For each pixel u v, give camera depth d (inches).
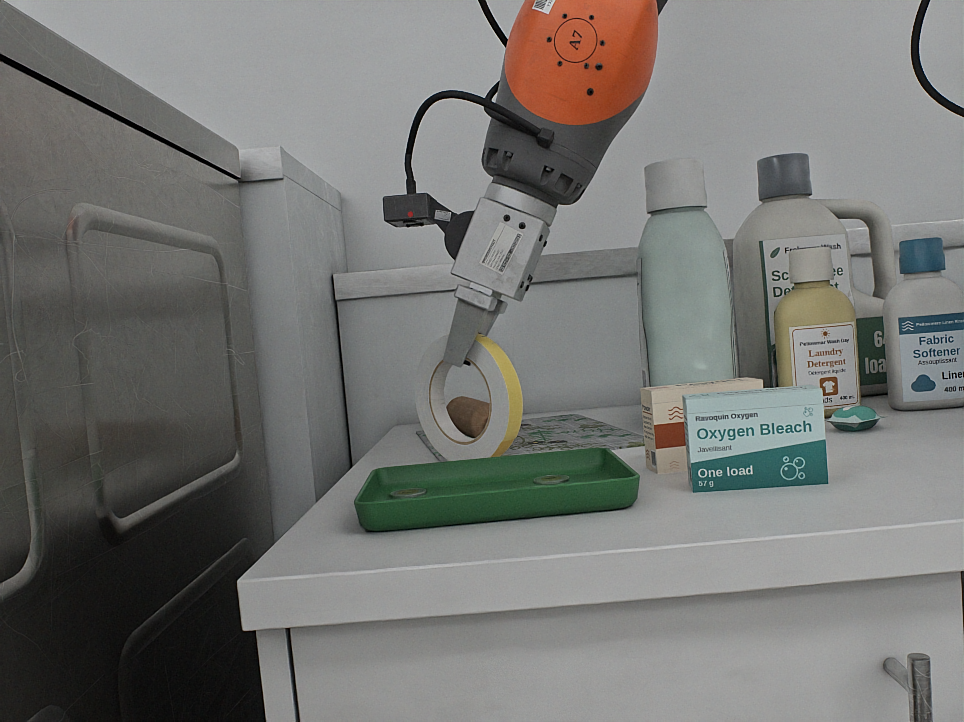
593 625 20.20
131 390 24.57
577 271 46.35
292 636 20.34
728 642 20.16
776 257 40.91
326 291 45.08
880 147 50.97
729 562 19.07
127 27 51.39
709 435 23.95
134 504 24.11
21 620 18.13
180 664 26.22
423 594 19.23
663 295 35.09
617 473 25.46
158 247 27.42
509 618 20.22
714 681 20.22
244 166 37.76
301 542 22.32
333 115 51.45
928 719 18.43
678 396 27.19
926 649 20.09
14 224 19.21
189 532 27.94
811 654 20.14
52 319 20.54
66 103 22.06
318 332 42.32
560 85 28.44
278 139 51.58
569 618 20.20
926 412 34.76
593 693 20.28
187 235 29.76
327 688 20.39
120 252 24.60
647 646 20.20
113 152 24.66
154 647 24.52
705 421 23.94
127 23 51.37
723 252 35.11
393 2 51.04
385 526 22.49
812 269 35.17
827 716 20.21
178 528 27.07
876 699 20.17
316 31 51.21
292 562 20.42
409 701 20.37
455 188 51.55
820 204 41.79
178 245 29.07
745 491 23.67
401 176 51.57
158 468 25.96
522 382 46.95
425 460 34.02
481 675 20.31
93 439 21.91
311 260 42.12
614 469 25.97
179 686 25.99
